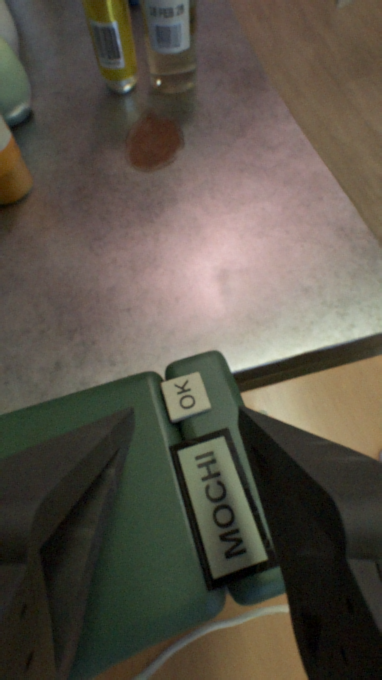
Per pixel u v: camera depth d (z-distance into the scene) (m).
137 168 0.487
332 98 2.032
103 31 0.505
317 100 2.036
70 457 0.090
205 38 0.621
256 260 0.403
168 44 0.506
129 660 0.251
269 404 0.325
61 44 0.632
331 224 0.421
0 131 0.410
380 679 0.060
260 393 0.330
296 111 2.008
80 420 0.188
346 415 0.317
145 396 0.192
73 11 0.669
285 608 0.254
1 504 0.068
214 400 0.189
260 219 0.431
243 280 0.391
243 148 0.493
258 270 0.397
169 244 0.422
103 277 0.405
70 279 0.406
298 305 0.372
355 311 0.365
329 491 0.072
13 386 0.349
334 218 0.425
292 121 0.513
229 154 0.489
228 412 0.185
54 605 0.091
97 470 0.101
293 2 2.447
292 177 0.461
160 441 0.181
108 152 0.506
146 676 0.244
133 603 0.151
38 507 0.068
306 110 2.005
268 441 0.106
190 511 0.165
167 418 0.188
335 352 0.365
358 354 0.389
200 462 0.174
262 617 0.256
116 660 0.148
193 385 0.189
